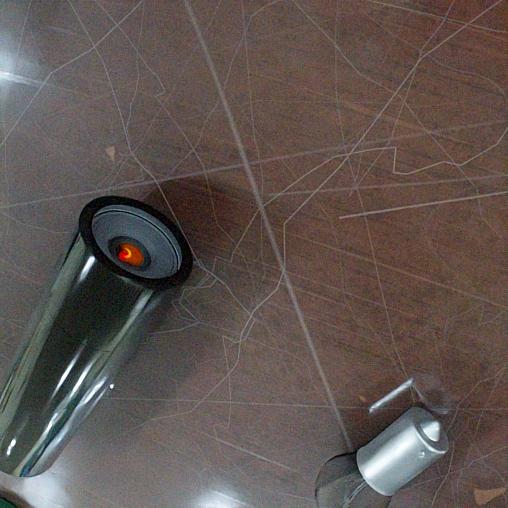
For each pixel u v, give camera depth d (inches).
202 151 5.55
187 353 6.80
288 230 5.61
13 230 6.91
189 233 6.02
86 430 8.22
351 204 5.27
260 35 4.85
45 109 5.95
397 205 5.12
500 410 5.69
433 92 4.58
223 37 4.97
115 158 5.92
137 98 5.53
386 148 4.93
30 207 6.64
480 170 4.72
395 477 5.69
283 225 5.61
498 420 5.75
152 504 8.52
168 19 5.06
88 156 6.03
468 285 5.22
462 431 5.97
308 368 6.28
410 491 6.61
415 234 5.18
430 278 5.32
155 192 5.94
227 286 6.16
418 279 5.37
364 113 4.86
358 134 4.96
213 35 4.99
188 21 5.01
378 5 4.42
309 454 6.88
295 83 4.94
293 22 4.71
